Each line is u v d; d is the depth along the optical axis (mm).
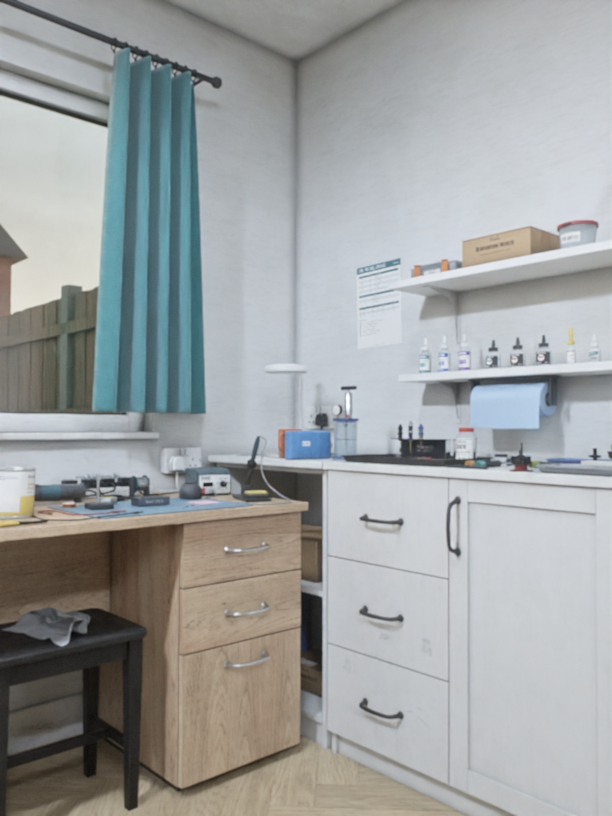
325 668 2159
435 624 1836
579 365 1852
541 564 1629
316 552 2304
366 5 2540
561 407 2046
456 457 2035
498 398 2053
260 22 2650
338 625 2094
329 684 2117
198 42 2613
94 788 1915
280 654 2078
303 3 2530
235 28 2690
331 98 2776
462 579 1777
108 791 1900
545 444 2081
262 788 1919
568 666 1576
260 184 2796
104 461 2341
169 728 1897
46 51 2233
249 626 2004
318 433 2295
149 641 1981
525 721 1651
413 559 1893
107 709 2154
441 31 2389
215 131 2657
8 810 1804
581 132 2018
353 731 2041
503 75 2209
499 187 2212
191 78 2479
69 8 2286
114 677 2126
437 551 1835
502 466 1912
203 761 1896
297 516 2130
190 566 1879
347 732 2059
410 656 1894
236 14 2599
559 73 2071
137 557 2039
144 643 2001
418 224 2445
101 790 1905
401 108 2512
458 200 2324
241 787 1923
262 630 2035
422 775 1897
